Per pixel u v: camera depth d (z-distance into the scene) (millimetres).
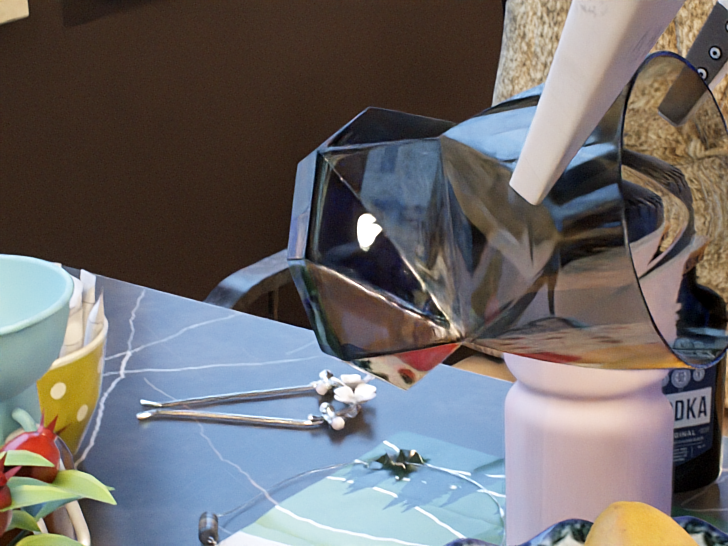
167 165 1913
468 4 2419
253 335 1086
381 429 946
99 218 1829
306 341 1072
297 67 2093
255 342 1074
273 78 2055
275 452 924
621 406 674
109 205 1840
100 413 982
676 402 832
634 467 679
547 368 667
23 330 626
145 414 970
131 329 1104
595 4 358
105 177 1827
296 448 928
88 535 666
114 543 834
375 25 2225
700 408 838
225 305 1477
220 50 1959
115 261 1863
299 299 2178
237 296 1481
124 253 1874
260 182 2067
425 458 908
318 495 869
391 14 2253
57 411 877
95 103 1794
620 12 354
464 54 2432
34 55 1704
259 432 949
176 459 921
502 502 856
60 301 643
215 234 2008
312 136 2144
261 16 2015
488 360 1634
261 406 982
